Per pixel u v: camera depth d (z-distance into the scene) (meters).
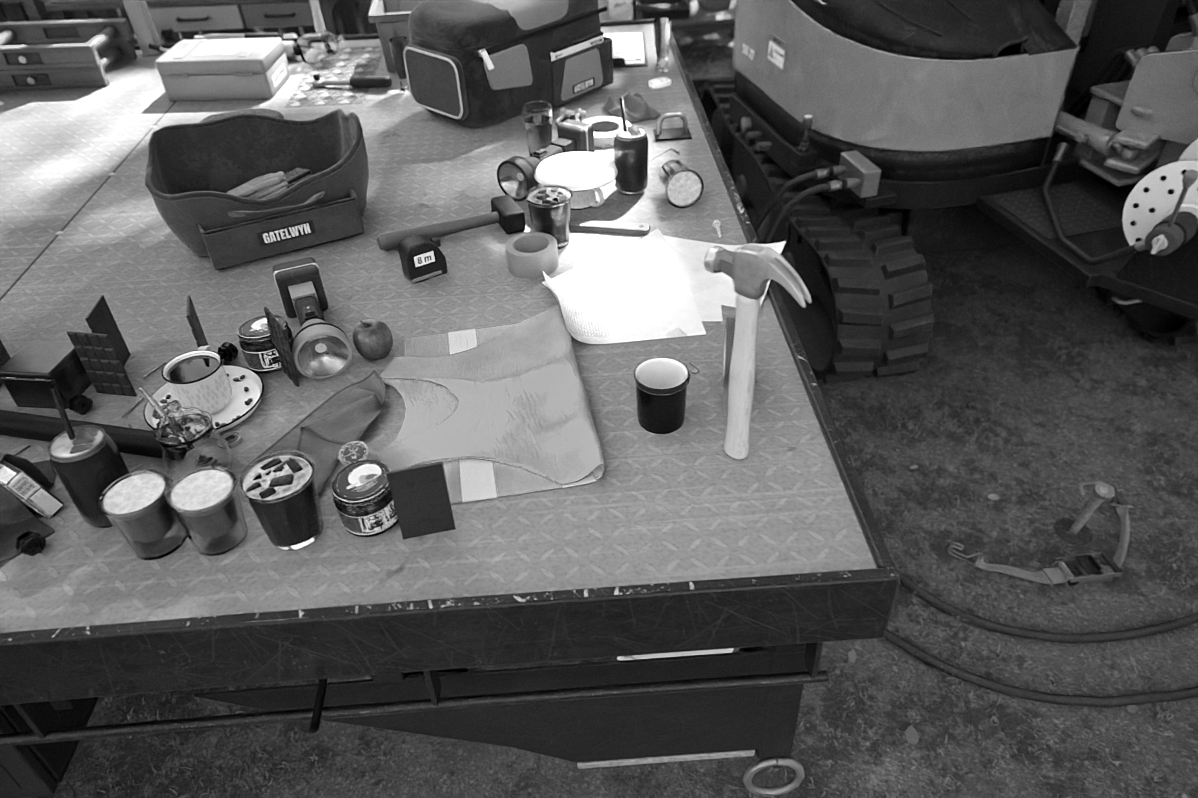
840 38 2.682
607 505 1.210
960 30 2.541
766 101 3.217
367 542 1.174
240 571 1.143
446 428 1.334
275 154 1.935
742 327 1.134
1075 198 2.805
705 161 2.083
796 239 3.187
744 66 3.321
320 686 1.191
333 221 1.794
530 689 1.298
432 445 1.305
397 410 1.391
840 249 2.802
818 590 1.084
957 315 3.278
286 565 1.148
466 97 2.221
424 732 1.351
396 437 1.326
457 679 1.272
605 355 1.486
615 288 1.648
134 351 1.548
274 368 1.464
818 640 1.148
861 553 1.126
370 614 1.067
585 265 1.718
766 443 1.297
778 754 1.448
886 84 2.655
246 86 2.497
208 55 2.488
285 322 1.467
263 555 1.163
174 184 1.859
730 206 1.897
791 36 2.903
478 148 2.195
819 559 1.121
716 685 1.219
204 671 1.112
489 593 1.098
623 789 1.911
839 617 1.120
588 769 1.949
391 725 1.334
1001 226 3.187
